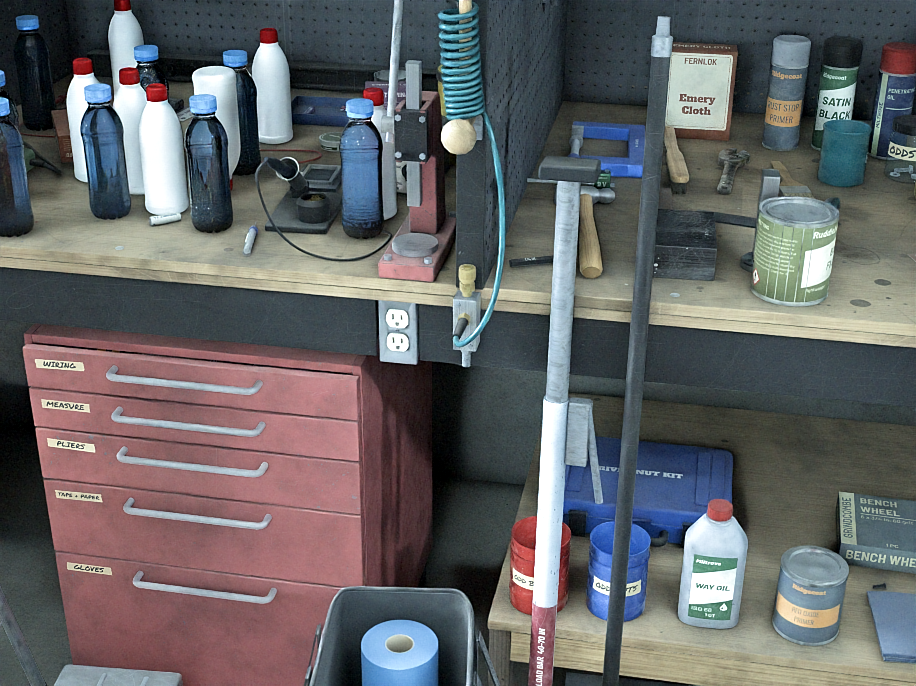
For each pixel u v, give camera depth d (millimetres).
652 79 1775
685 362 1938
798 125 2471
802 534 2473
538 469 2666
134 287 2057
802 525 2499
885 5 2556
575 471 2524
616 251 2060
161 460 2172
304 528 2215
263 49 2433
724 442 2762
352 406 2091
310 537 2221
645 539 2247
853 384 1903
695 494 2458
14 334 3306
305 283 1993
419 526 2685
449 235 2046
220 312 2048
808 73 2641
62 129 2413
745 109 2696
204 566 2293
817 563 2187
